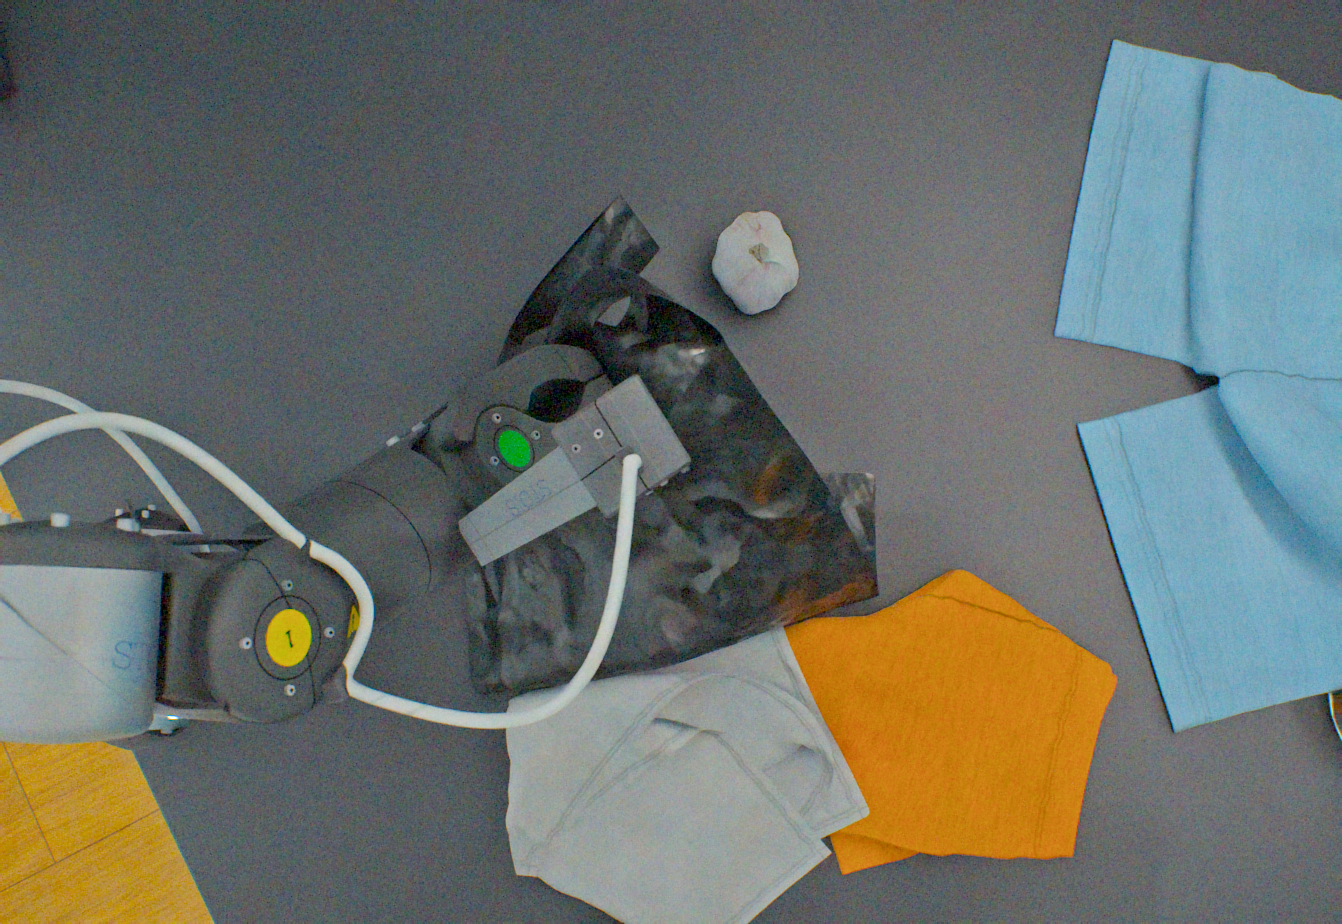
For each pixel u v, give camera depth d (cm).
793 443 73.6
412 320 88.5
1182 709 86.1
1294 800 86.1
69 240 88.8
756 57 90.6
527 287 88.8
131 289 88.5
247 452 87.5
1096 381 88.6
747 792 84.1
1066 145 90.2
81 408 68.9
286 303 88.6
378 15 90.6
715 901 84.9
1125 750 86.3
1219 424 88.0
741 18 90.9
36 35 90.2
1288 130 88.6
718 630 80.8
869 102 90.4
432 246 89.0
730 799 84.1
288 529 53.1
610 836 84.8
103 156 89.4
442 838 85.2
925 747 83.4
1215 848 85.7
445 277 88.9
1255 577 87.0
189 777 85.4
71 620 45.6
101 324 88.3
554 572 83.3
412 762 85.7
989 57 90.8
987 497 87.8
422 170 89.6
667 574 80.1
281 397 87.9
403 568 57.7
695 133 90.0
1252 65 90.9
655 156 89.8
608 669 81.7
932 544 87.4
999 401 88.4
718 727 84.5
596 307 68.5
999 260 89.4
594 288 69.8
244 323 88.4
